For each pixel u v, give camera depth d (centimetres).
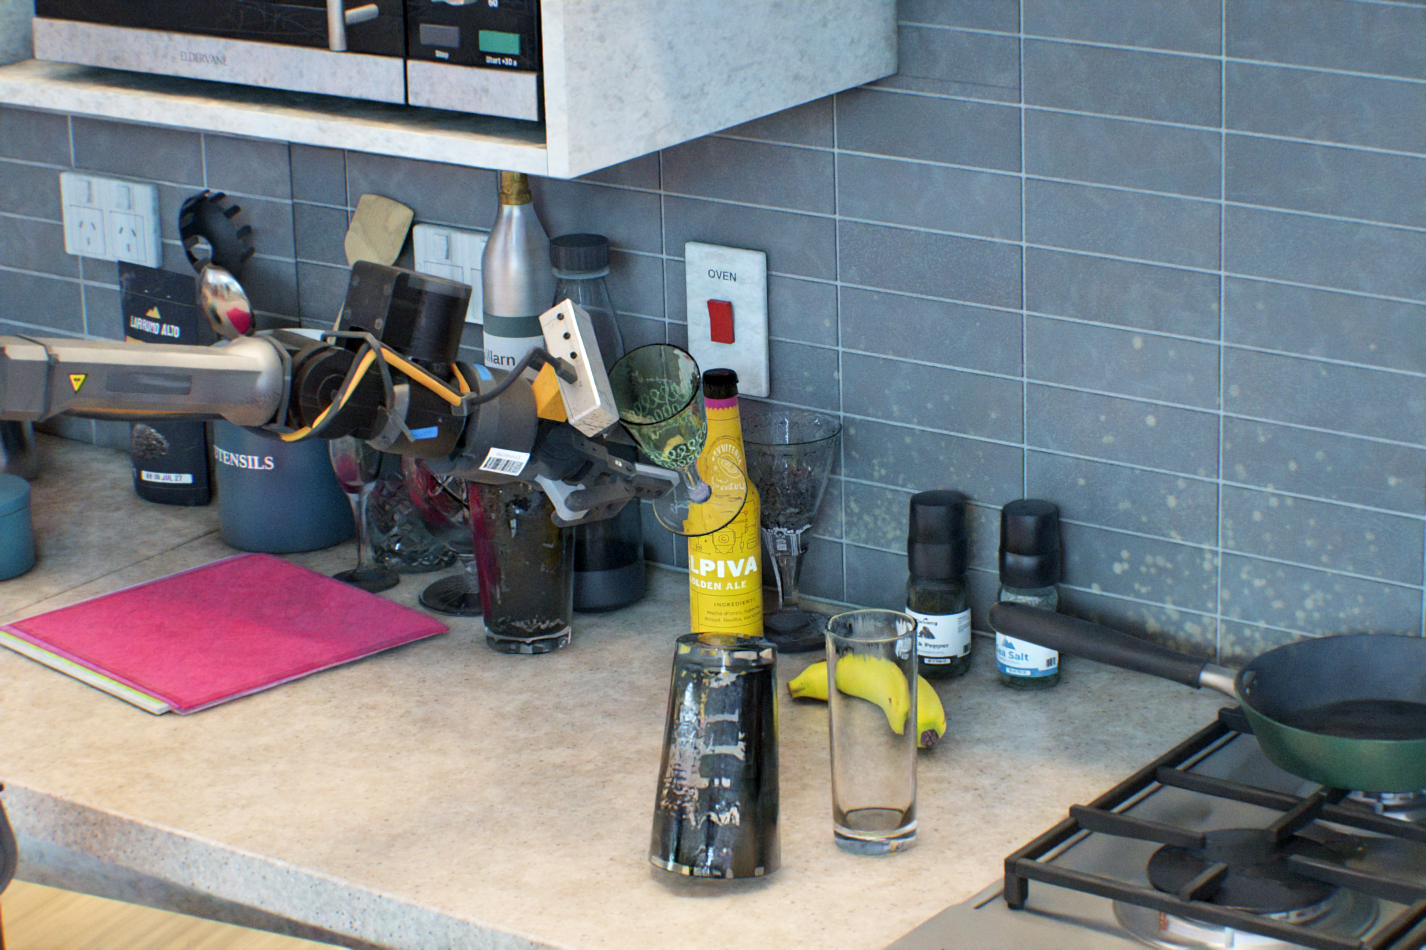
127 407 222.5
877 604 288.3
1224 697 269.1
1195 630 271.4
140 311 318.3
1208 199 261.4
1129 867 239.4
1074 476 274.2
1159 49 260.5
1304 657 253.2
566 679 276.7
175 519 315.8
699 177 287.7
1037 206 269.9
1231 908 226.5
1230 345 263.5
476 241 301.9
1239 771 254.3
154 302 316.9
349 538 309.1
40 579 301.7
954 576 272.4
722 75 256.2
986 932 229.0
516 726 267.8
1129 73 262.3
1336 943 219.7
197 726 269.3
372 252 306.9
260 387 228.0
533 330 292.1
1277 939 222.2
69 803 257.0
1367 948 218.5
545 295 292.0
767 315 287.1
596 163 246.2
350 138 254.7
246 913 252.7
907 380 281.0
